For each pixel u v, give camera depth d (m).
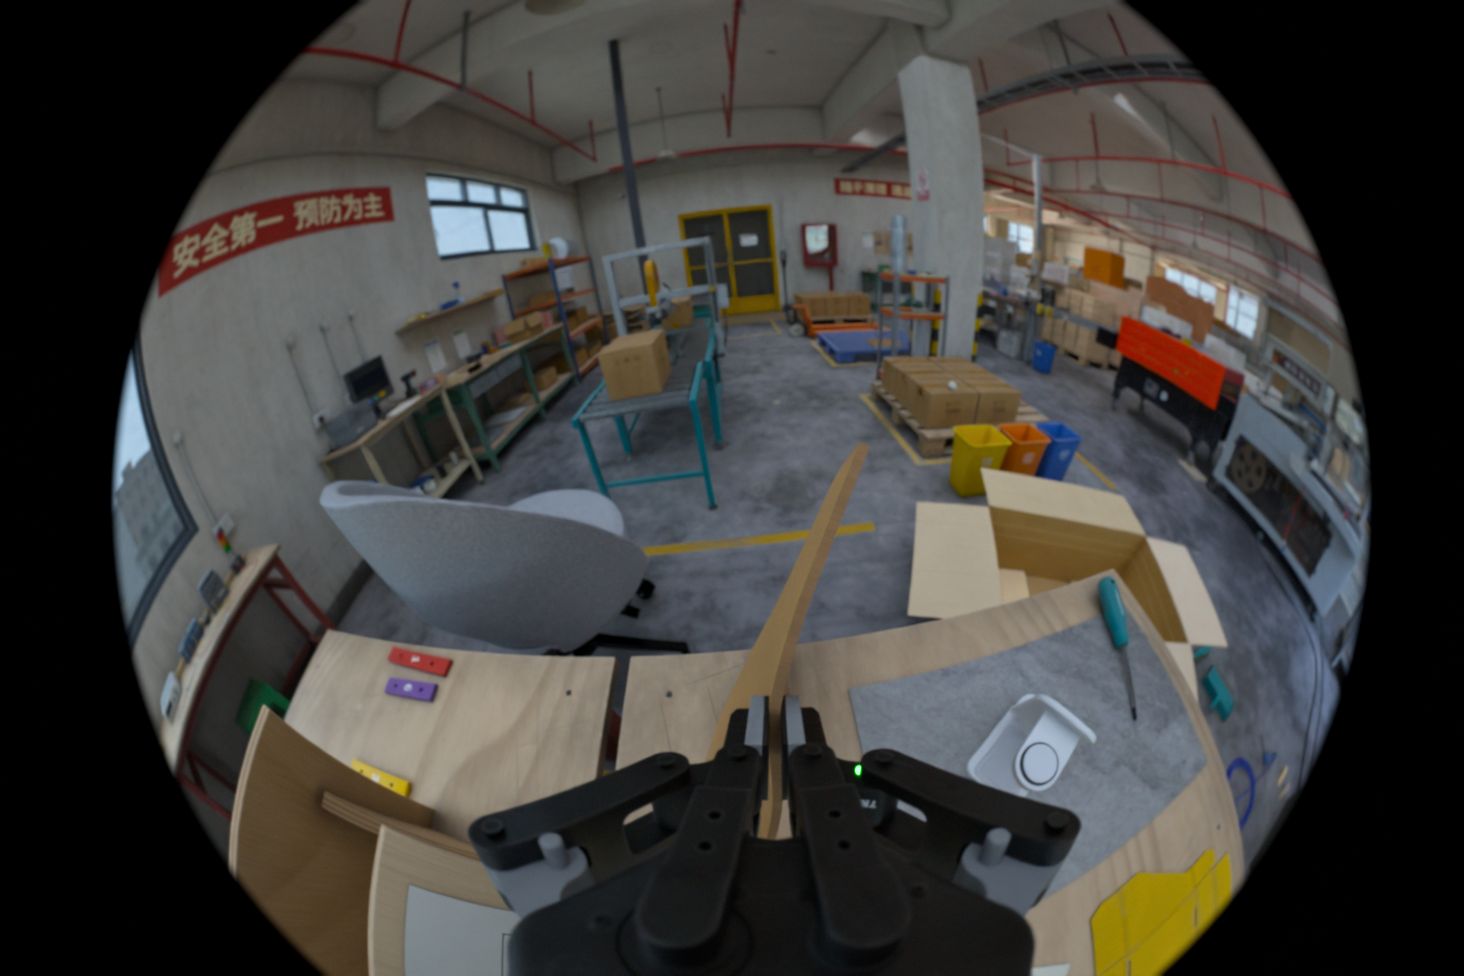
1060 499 1.192
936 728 0.290
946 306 2.556
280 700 0.595
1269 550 0.762
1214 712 0.478
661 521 1.903
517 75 1.619
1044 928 0.095
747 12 1.382
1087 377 3.324
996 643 0.349
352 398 1.486
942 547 1.129
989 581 0.968
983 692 0.307
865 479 2.009
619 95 2.018
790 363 3.866
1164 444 1.990
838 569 1.518
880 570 1.482
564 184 4.597
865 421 2.581
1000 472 1.387
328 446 1.425
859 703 0.328
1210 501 1.332
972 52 1.058
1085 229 6.913
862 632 1.261
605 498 1.067
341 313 1.373
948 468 2.013
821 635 1.276
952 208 2.215
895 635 0.385
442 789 0.249
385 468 1.972
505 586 0.570
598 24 0.991
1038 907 0.116
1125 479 1.705
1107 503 1.125
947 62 1.305
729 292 8.509
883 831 0.069
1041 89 0.963
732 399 3.152
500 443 2.647
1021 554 1.271
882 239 6.039
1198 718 0.162
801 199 5.611
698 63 2.341
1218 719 0.443
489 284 3.191
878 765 0.076
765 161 5.110
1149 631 0.286
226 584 0.513
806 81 2.920
